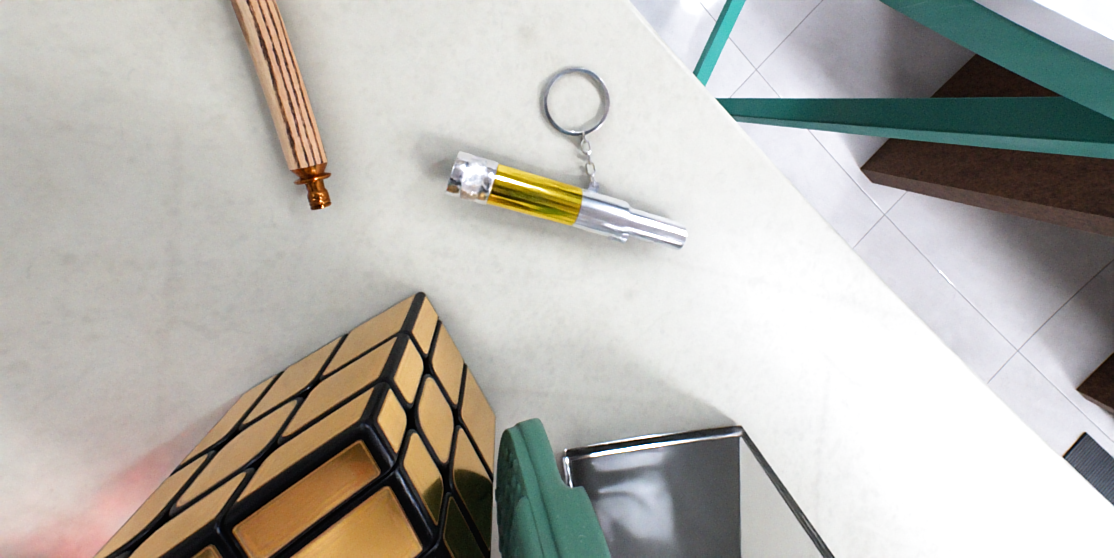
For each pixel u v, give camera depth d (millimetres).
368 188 136
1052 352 1378
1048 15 195
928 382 191
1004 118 333
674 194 159
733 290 168
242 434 110
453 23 136
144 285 127
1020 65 238
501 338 150
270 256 133
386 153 136
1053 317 1368
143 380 130
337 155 133
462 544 101
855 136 1184
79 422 129
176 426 133
